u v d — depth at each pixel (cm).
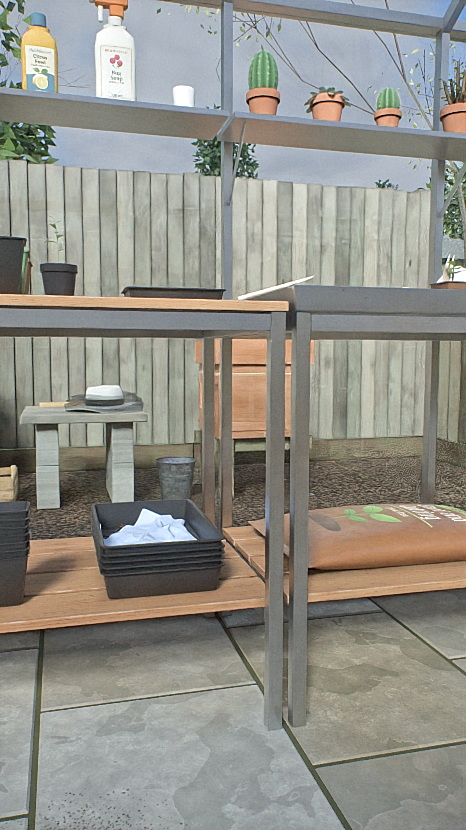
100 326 111.8
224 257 177.7
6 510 127.6
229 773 114.0
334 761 118.2
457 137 171.9
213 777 112.9
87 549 158.9
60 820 102.6
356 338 186.5
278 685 126.3
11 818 103.8
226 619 179.9
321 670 151.3
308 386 122.4
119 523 160.3
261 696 139.6
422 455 202.3
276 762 117.1
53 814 104.0
